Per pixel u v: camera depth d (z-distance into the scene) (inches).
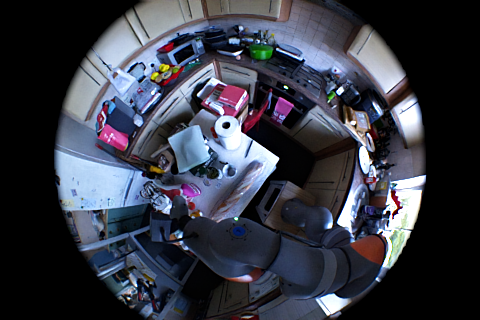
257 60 27.80
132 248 18.49
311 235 14.51
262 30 22.72
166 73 20.93
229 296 20.45
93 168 9.06
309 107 30.34
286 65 26.76
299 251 4.54
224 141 22.09
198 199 25.93
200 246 5.80
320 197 32.12
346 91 24.95
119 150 21.79
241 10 10.75
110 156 17.89
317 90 25.88
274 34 22.61
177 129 24.52
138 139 25.53
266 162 27.80
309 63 27.51
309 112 32.48
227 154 28.38
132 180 28.48
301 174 55.40
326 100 25.14
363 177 19.31
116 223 23.46
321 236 11.09
